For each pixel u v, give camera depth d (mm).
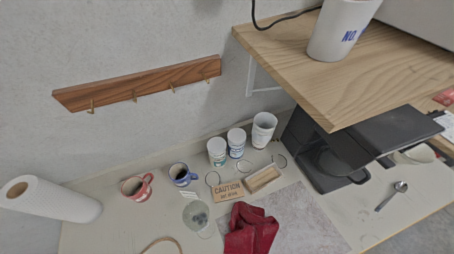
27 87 387
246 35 420
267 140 724
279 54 367
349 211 663
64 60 374
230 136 692
